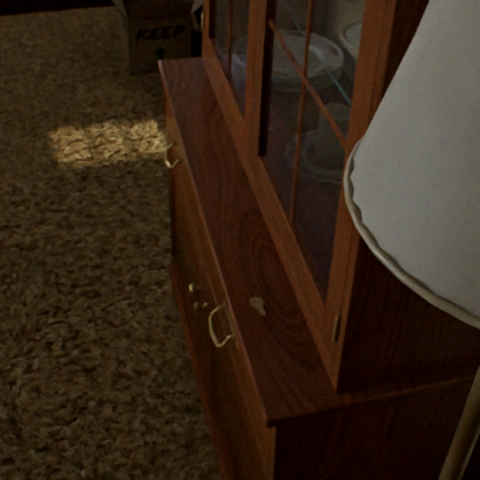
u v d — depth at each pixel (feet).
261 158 4.391
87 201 8.558
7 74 10.799
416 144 1.618
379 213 1.726
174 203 6.558
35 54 11.359
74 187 8.723
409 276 1.640
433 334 3.461
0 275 7.390
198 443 6.159
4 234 7.904
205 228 4.341
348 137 2.862
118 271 7.689
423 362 3.578
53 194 8.572
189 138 5.057
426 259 1.615
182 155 4.993
